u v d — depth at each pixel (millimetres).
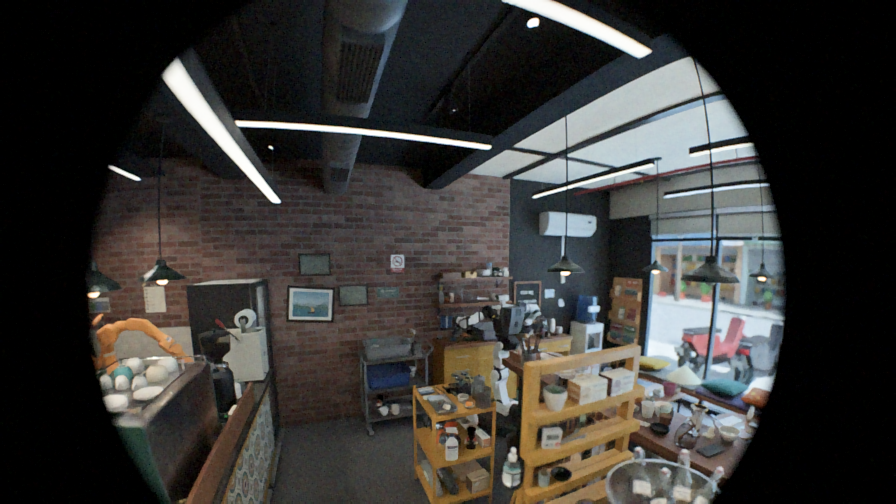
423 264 3691
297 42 1313
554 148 2853
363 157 3138
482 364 3642
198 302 2397
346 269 3393
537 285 4277
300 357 3314
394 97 1926
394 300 3613
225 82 1571
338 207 3297
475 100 1972
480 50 1411
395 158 3193
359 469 2639
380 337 3600
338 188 2928
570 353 4502
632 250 4306
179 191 2742
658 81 1556
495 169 3609
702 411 1248
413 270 3654
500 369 3246
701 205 3314
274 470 2271
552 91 1480
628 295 4354
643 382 3421
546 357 2472
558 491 1058
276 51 1362
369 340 3423
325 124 1259
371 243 3458
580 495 1177
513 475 1013
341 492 2336
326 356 3408
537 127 1860
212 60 1330
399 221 3540
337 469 2626
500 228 4003
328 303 3340
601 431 1135
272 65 1478
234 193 2929
